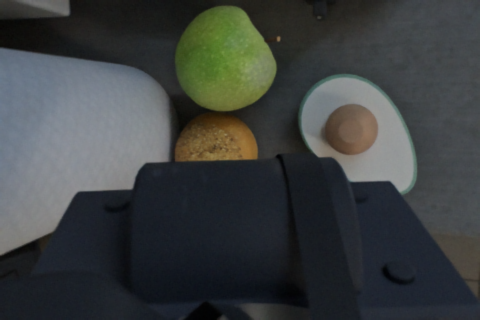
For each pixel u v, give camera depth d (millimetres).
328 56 365
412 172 334
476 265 1222
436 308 85
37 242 947
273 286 86
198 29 313
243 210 87
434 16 342
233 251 85
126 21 401
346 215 88
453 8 338
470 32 338
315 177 92
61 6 383
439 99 350
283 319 76
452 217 361
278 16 369
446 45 343
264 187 91
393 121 332
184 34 326
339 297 74
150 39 399
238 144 365
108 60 411
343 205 89
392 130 333
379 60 356
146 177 93
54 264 96
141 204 88
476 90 343
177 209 87
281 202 89
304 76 371
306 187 90
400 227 107
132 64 406
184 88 335
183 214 87
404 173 335
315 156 100
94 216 112
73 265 95
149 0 393
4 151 204
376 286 89
